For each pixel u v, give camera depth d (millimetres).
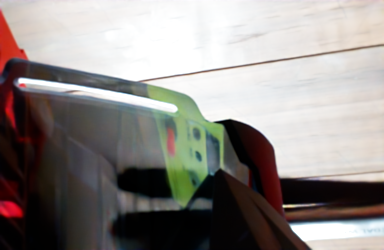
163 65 337
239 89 343
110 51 334
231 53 322
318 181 404
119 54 335
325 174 397
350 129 357
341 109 344
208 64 331
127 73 346
